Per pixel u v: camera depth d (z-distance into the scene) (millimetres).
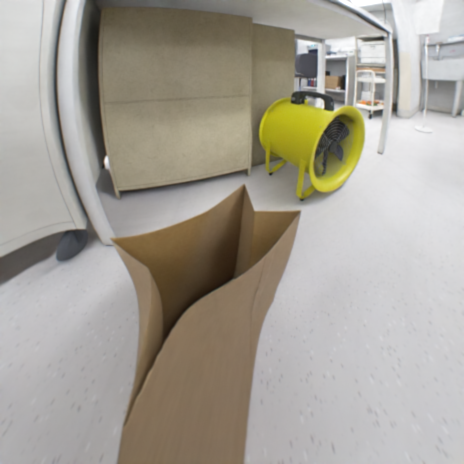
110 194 734
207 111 845
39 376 241
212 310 119
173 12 730
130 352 236
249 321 197
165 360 87
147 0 729
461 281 330
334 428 207
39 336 265
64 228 322
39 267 337
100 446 206
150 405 84
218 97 859
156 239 208
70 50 349
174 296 230
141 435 82
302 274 365
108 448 205
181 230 234
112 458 202
